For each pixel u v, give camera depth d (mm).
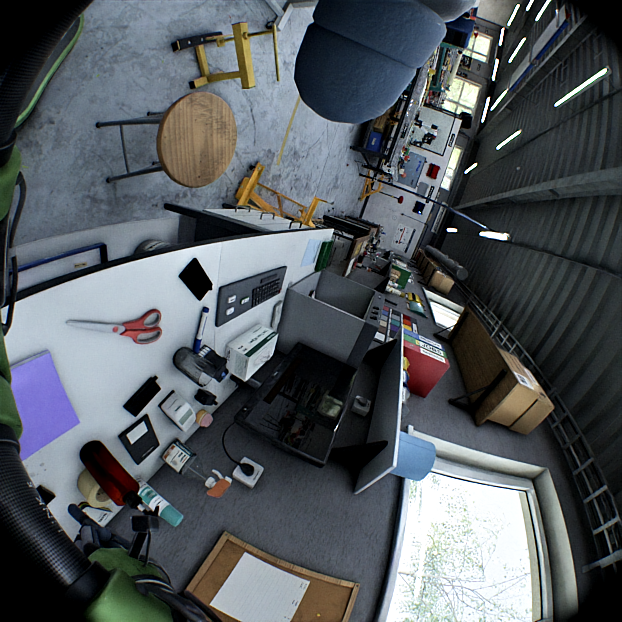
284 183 2130
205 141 527
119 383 318
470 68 5357
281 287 939
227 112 525
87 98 310
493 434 1065
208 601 203
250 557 367
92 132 430
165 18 284
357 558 431
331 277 1467
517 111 3484
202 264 457
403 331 1333
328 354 1104
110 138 524
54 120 244
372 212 6687
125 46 269
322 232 1183
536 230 2734
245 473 582
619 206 897
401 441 679
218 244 480
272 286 840
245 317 768
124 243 752
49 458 146
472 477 897
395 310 2389
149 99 565
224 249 509
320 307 1021
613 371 868
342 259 3287
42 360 149
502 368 1116
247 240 585
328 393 863
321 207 3453
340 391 892
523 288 2784
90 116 376
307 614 235
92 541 59
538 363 1943
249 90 1043
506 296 3231
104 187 630
